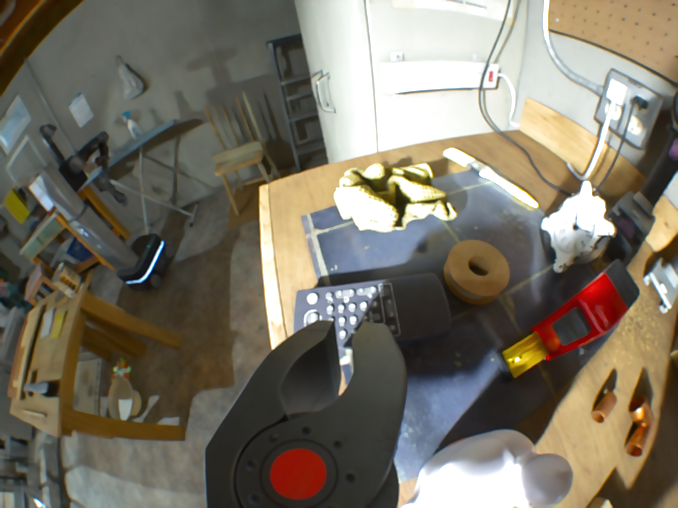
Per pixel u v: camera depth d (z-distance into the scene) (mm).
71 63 610
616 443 63
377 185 296
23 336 390
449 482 80
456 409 144
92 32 557
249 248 1546
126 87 1017
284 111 1596
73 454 499
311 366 113
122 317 827
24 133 630
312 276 250
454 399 149
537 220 246
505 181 290
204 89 1380
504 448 87
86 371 986
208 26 1020
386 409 71
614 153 207
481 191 294
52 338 420
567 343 113
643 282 146
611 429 76
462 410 142
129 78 987
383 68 304
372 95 354
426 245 250
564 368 135
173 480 608
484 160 349
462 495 71
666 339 87
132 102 1176
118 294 1465
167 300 1356
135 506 423
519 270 209
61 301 541
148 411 856
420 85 328
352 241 269
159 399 910
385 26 260
